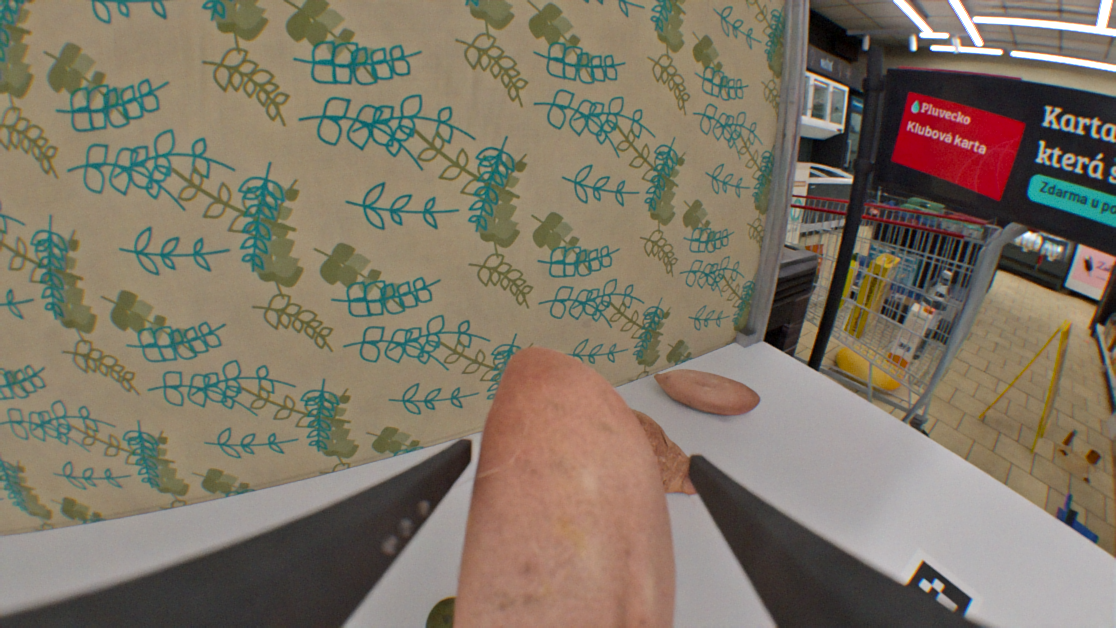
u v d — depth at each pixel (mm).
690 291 619
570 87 404
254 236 313
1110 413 1161
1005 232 893
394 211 372
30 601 167
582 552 78
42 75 155
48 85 162
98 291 245
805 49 508
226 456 365
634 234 523
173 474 336
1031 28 2240
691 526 383
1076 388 1427
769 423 525
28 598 168
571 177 448
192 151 258
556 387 113
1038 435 1085
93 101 193
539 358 126
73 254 222
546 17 360
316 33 273
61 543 244
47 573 204
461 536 375
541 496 87
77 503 272
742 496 72
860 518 359
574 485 89
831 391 581
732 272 655
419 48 320
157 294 279
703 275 620
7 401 204
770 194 627
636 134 465
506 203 425
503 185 415
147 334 284
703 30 448
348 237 359
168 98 230
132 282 263
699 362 679
